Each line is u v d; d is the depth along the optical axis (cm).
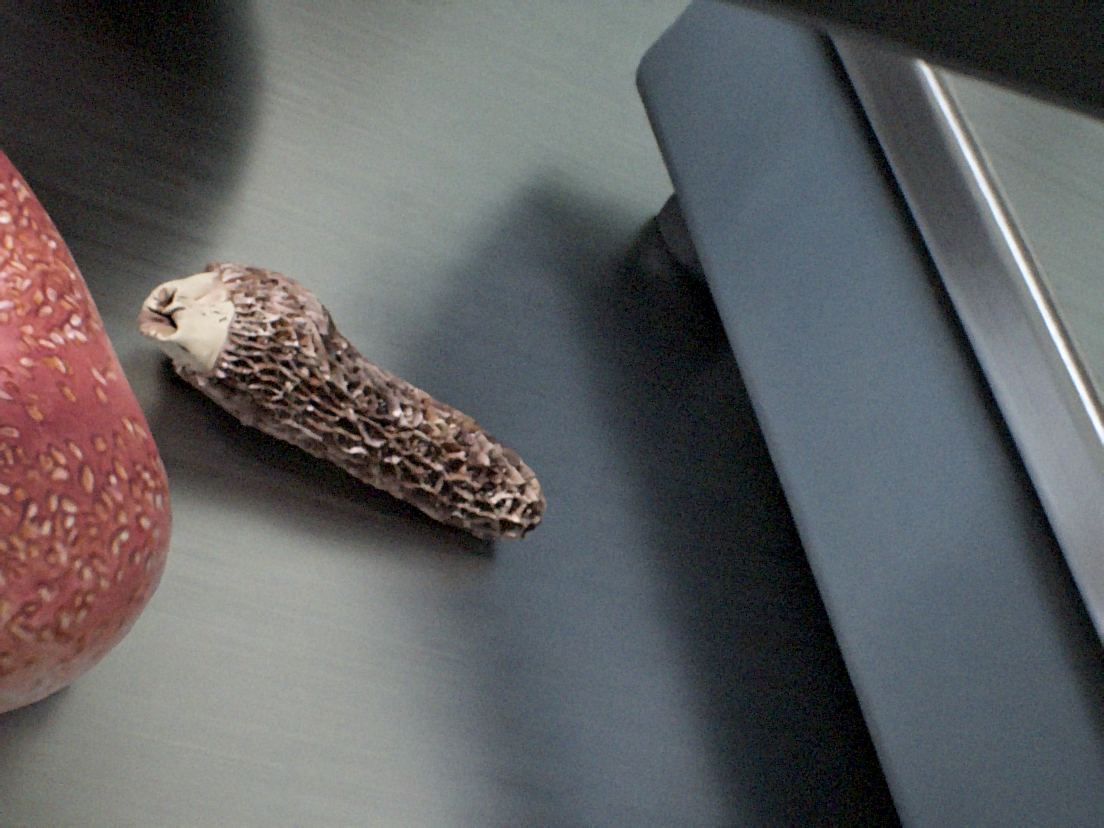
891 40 5.1
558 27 41.7
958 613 29.9
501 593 30.1
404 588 29.0
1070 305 29.5
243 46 34.7
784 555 35.0
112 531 23.3
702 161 36.6
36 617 22.2
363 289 32.6
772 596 34.0
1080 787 27.6
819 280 33.8
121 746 24.3
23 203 25.4
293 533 28.3
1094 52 5.0
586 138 39.6
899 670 30.5
